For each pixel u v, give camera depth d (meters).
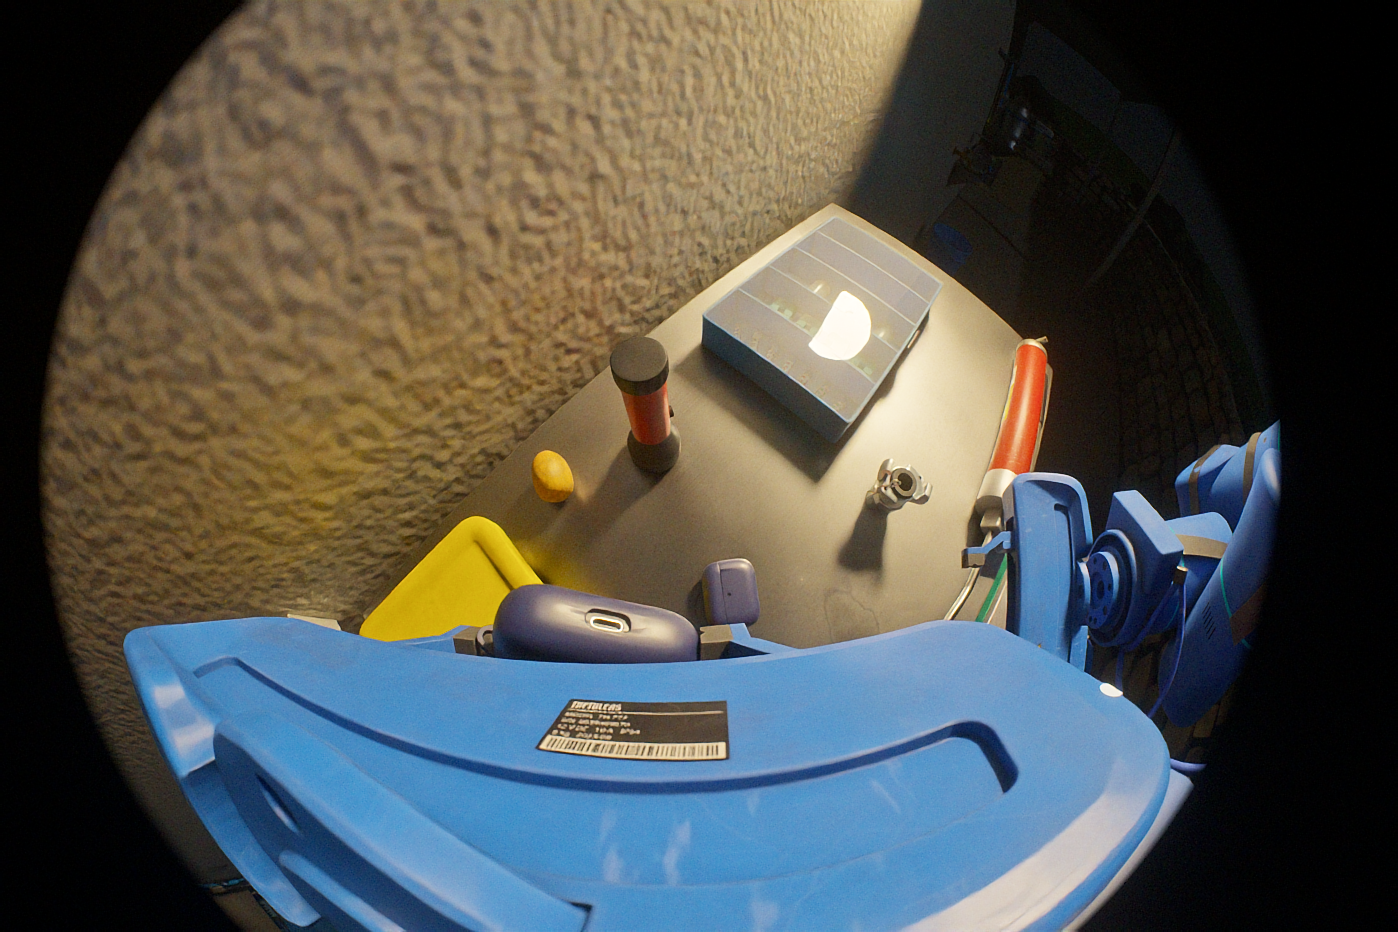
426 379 0.279
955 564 0.330
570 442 0.412
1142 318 1.077
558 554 0.368
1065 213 2.102
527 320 0.325
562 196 0.254
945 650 0.051
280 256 0.121
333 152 0.105
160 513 0.099
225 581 0.176
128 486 0.065
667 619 0.103
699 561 0.357
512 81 0.149
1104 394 1.339
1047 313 1.593
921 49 0.332
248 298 0.116
